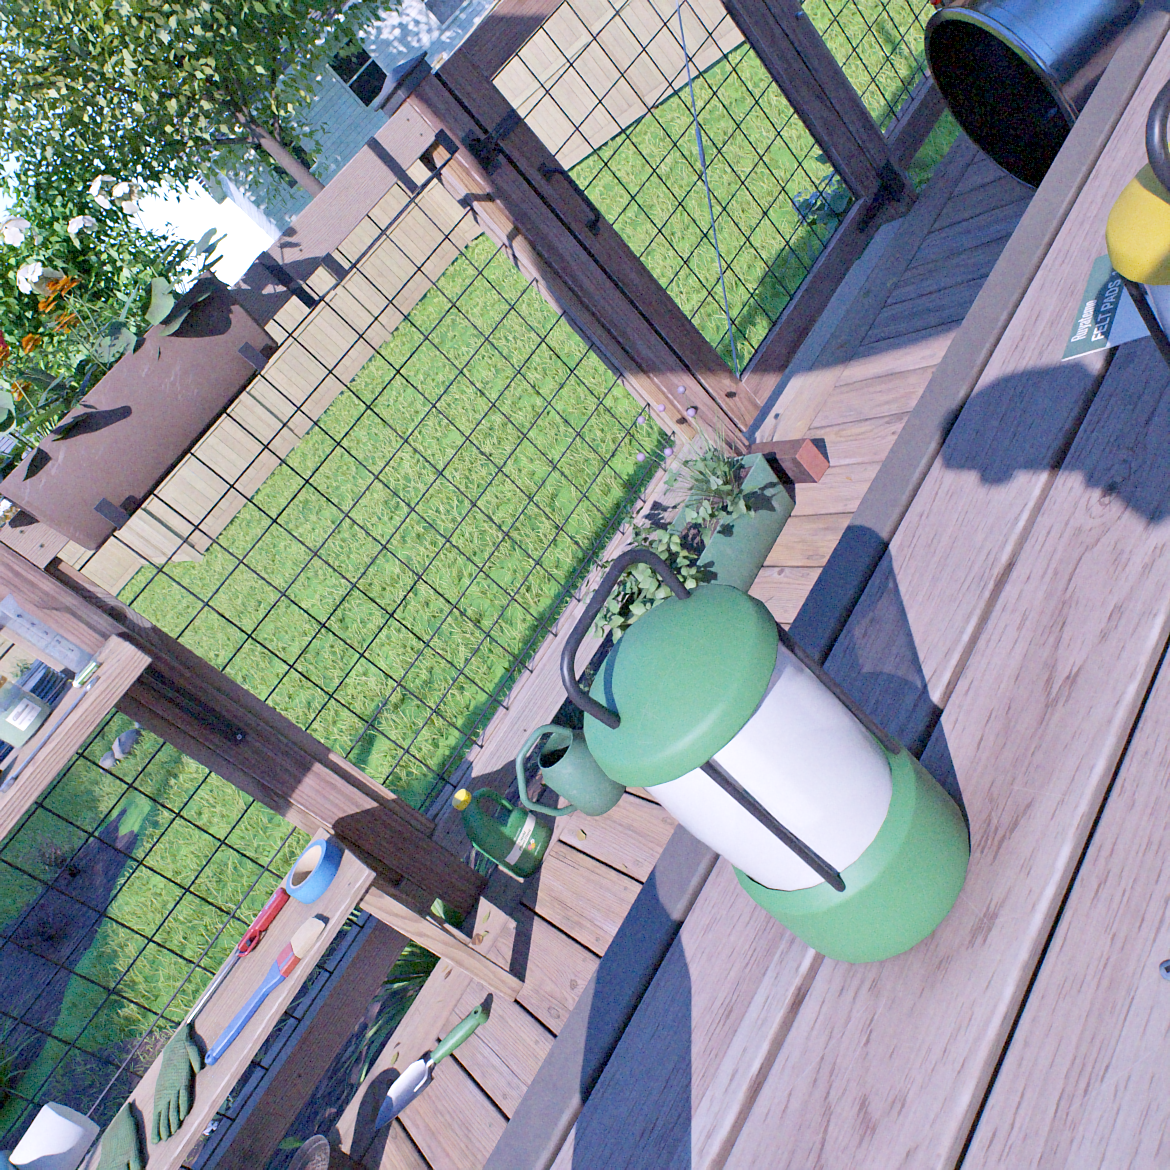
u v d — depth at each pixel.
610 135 10.480
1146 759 0.369
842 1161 0.352
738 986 0.436
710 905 0.481
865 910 0.368
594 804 1.819
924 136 2.705
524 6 2.006
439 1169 1.532
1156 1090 0.297
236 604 8.355
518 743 2.013
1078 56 1.797
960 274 2.229
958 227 2.392
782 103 6.248
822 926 0.379
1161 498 0.447
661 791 0.353
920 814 0.373
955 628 0.486
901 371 2.136
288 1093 1.758
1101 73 1.810
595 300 2.107
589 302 2.099
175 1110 1.423
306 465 10.786
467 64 1.936
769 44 2.381
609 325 2.128
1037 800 0.391
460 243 13.814
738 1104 0.399
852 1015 0.387
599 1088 0.455
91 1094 3.651
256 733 1.721
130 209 1.452
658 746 0.329
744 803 0.337
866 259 2.659
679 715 0.328
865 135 2.571
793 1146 0.369
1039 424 0.543
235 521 12.148
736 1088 0.403
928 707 0.465
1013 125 2.246
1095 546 0.456
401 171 1.860
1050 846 0.374
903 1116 0.347
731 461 2.091
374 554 5.939
